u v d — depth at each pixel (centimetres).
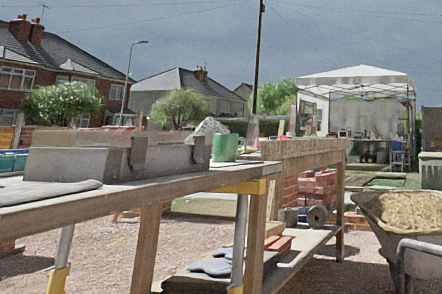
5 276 231.0
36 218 50.0
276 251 181.3
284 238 199.1
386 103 1173.2
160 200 71.0
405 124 966.2
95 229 332.4
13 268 244.9
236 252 101.1
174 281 141.8
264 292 147.1
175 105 2399.2
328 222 337.0
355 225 330.6
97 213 58.3
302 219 271.3
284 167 162.9
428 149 1126.7
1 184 71.6
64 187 59.4
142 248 146.6
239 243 101.6
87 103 2130.0
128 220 362.6
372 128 1169.4
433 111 1146.0
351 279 220.9
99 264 247.1
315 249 200.9
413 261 151.1
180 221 358.8
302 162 184.7
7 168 85.5
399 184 614.1
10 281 224.7
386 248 169.4
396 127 1153.2
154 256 151.0
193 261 250.3
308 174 429.0
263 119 1283.9
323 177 392.6
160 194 71.0
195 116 2529.1
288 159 167.6
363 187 555.2
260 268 137.9
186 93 2516.6
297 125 937.3
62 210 53.2
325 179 397.3
